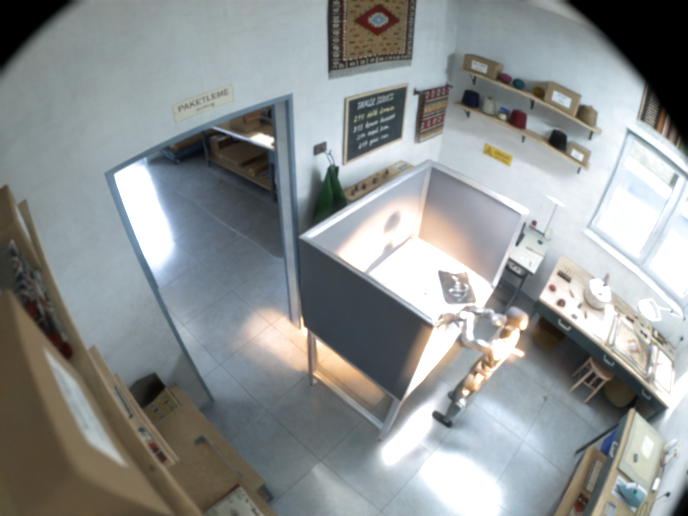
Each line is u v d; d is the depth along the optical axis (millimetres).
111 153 1215
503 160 2863
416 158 3087
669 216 1861
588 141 2083
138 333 1921
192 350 3245
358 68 1882
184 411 2229
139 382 2071
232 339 3320
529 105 2301
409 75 2259
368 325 1847
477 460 2591
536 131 2418
